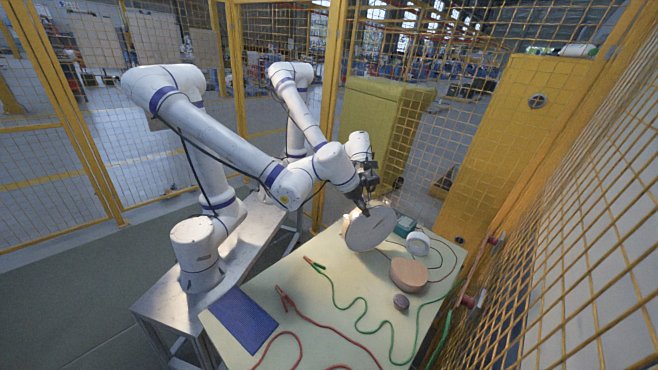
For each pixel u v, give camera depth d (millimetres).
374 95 2522
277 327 779
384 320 826
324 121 1699
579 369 351
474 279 1191
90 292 1556
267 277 939
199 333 865
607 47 756
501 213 1118
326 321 811
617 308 346
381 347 756
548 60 1279
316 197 2058
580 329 397
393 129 2424
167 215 2268
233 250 1214
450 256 1135
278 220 1450
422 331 813
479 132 1607
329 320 815
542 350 471
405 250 1141
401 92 2224
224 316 791
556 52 1517
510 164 1546
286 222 2346
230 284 1047
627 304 332
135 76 674
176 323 887
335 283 945
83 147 1703
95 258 1783
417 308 885
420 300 915
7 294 1495
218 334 744
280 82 1206
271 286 906
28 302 1467
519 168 1520
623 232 430
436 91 2556
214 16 5780
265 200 1594
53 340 1307
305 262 1021
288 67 1250
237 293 865
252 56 8171
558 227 766
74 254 1795
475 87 11194
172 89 700
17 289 1528
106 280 1640
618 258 404
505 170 1575
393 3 11400
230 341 730
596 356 334
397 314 857
